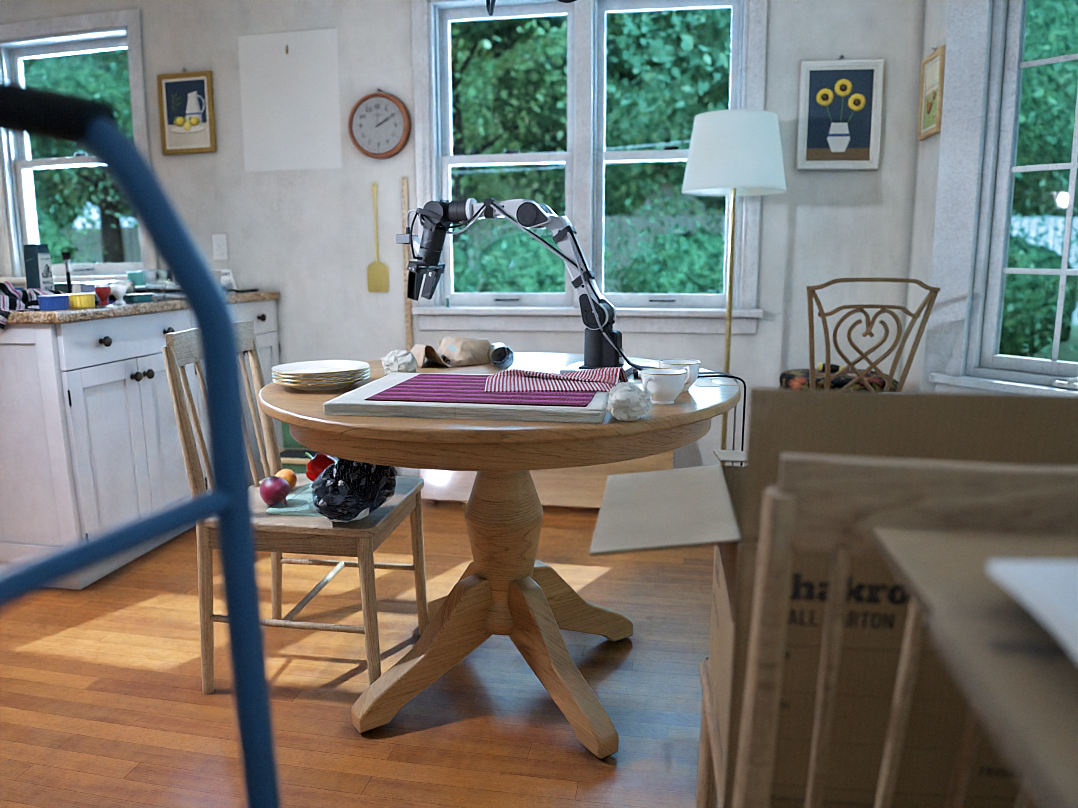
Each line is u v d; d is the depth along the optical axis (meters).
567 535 2.962
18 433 2.329
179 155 3.452
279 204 3.416
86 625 2.210
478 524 1.781
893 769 0.683
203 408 2.976
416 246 1.959
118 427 2.517
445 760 1.621
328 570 2.630
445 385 1.561
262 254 3.475
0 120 0.483
